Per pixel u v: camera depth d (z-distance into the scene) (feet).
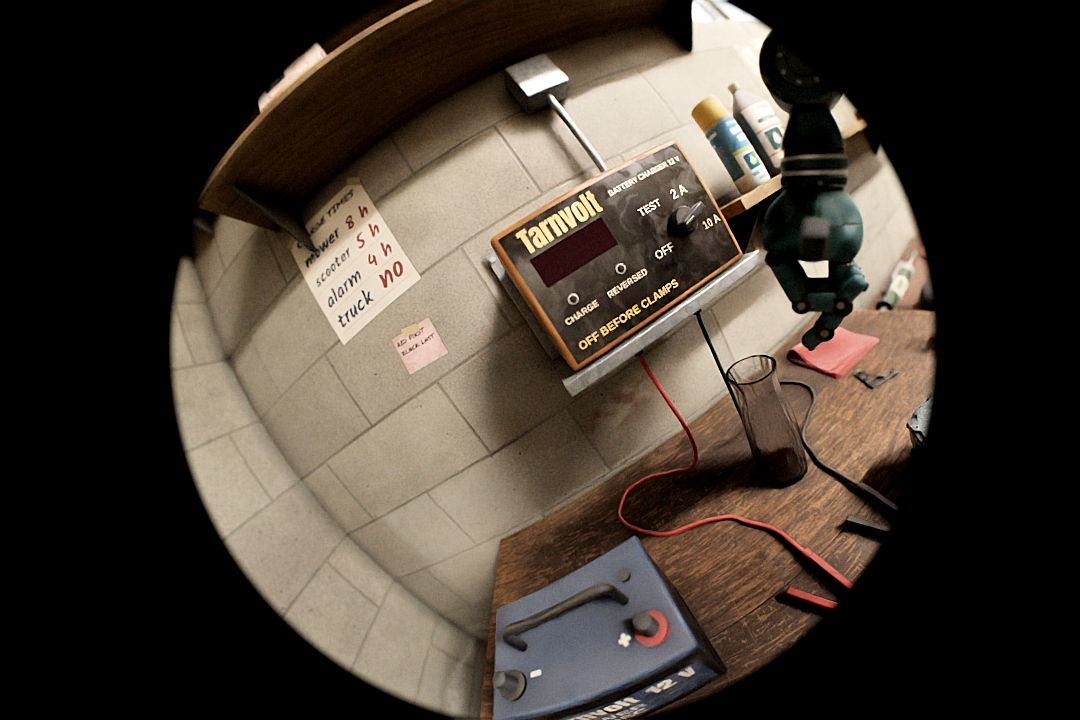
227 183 0.796
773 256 0.599
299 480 1.633
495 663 0.539
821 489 0.793
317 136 1.045
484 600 1.900
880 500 0.530
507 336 1.646
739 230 1.429
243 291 1.426
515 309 1.631
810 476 0.880
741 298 1.746
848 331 1.326
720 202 1.651
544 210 0.970
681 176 0.991
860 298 1.873
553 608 0.566
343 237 1.474
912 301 1.400
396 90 1.127
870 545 0.467
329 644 0.925
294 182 1.190
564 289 1.011
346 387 1.595
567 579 0.760
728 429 1.505
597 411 1.751
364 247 1.498
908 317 0.974
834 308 0.527
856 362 1.132
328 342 1.549
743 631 0.547
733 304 1.746
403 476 1.700
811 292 0.609
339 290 1.514
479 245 1.567
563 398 1.722
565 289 1.011
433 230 1.531
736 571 0.768
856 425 0.873
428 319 1.590
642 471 1.674
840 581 0.442
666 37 1.444
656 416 1.793
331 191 1.425
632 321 1.046
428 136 1.445
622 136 1.546
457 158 1.484
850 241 0.439
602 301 1.027
